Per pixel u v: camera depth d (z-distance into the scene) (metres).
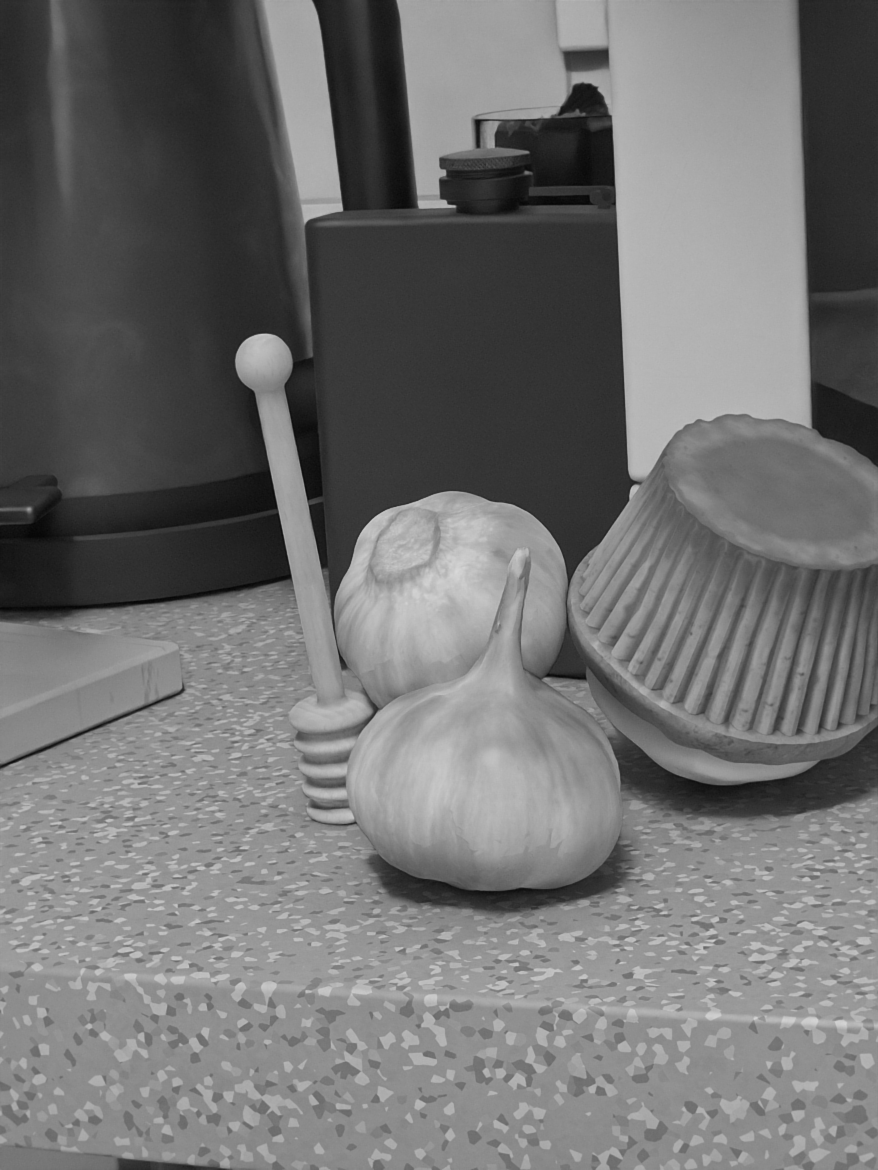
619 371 0.658
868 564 0.544
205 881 0.551
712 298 0.604
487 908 0.526
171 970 0.502
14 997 0.511
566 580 0.581
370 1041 0.489
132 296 0.793
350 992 0.488
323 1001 0.490
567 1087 0.478
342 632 0.582
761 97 0.589
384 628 0.565
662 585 0.554
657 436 0.616
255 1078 0.498
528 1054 0.479
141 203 0.792
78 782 0.625
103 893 0.547
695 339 0.608
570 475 0.672
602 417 0.663
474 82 1.071
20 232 0.789
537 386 0.670
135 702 0.680
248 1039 0.497
